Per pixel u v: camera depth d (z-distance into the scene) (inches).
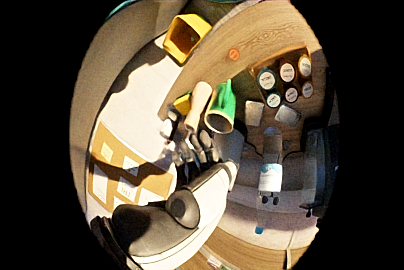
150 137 22.40
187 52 28.53
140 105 20.51
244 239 13.19
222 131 9.80
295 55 2.58
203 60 7.49
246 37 4.33
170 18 17.45
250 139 15.53
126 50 10.74
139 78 19.80
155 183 21.66
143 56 19.82
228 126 9.44
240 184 21.93
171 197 2.25
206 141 6.71
